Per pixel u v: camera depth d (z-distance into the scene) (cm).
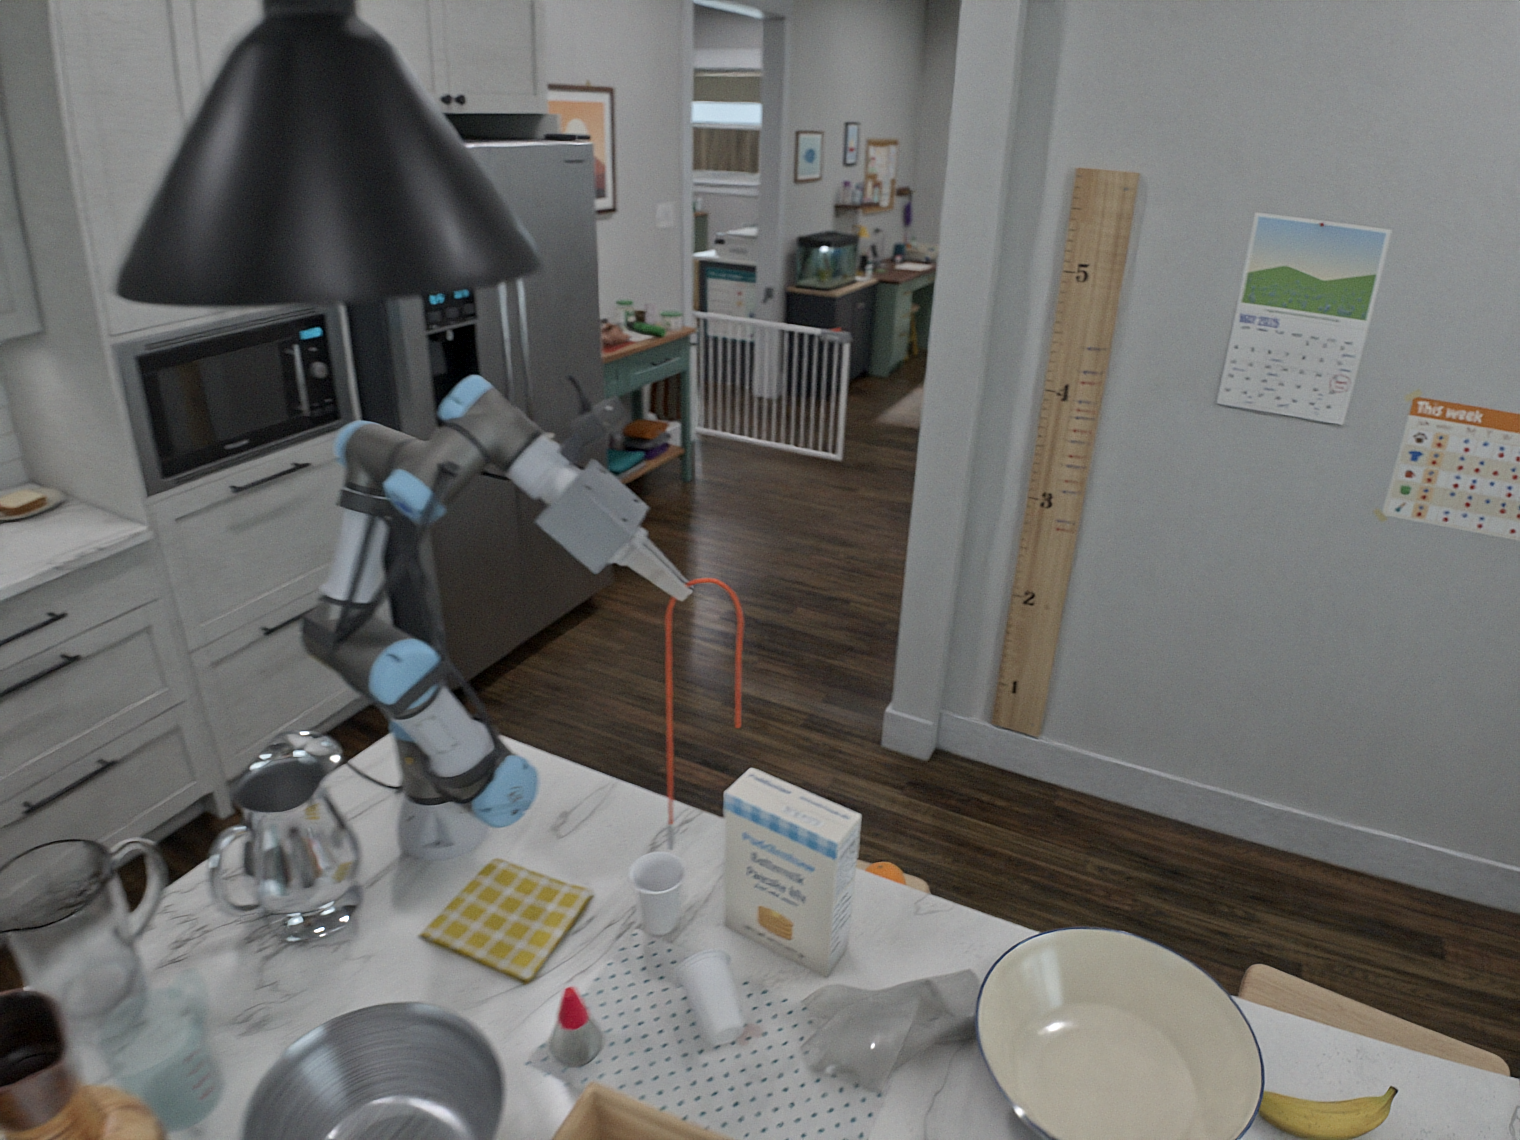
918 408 657.3
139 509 214.9
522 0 289.6
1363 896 243.2
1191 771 266.1
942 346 243.8
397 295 51.7
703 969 102.5
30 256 199.5
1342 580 228.7
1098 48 208.8
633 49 440.0
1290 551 231.9
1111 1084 95.5
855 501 491.9
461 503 287.8
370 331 258.3
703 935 114.3
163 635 226.0
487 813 110.8
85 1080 88.3
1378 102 188.1
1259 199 206.1
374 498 99.0
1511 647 215.5
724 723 307.5
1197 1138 86.5
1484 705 223.2
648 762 287.5
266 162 49.8
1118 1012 103.2
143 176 196.4
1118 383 235.5
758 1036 101.4
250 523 244.5
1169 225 216.7
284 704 267.1
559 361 316.1
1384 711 235.4
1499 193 183.9
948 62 791.4
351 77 52.2
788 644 355.3
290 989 102.6
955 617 281.2
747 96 884.3
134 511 216.4
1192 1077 95.0
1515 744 222.8
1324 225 202.0
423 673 97.9
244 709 254.3
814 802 105.7
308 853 104.8
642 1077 96.0
